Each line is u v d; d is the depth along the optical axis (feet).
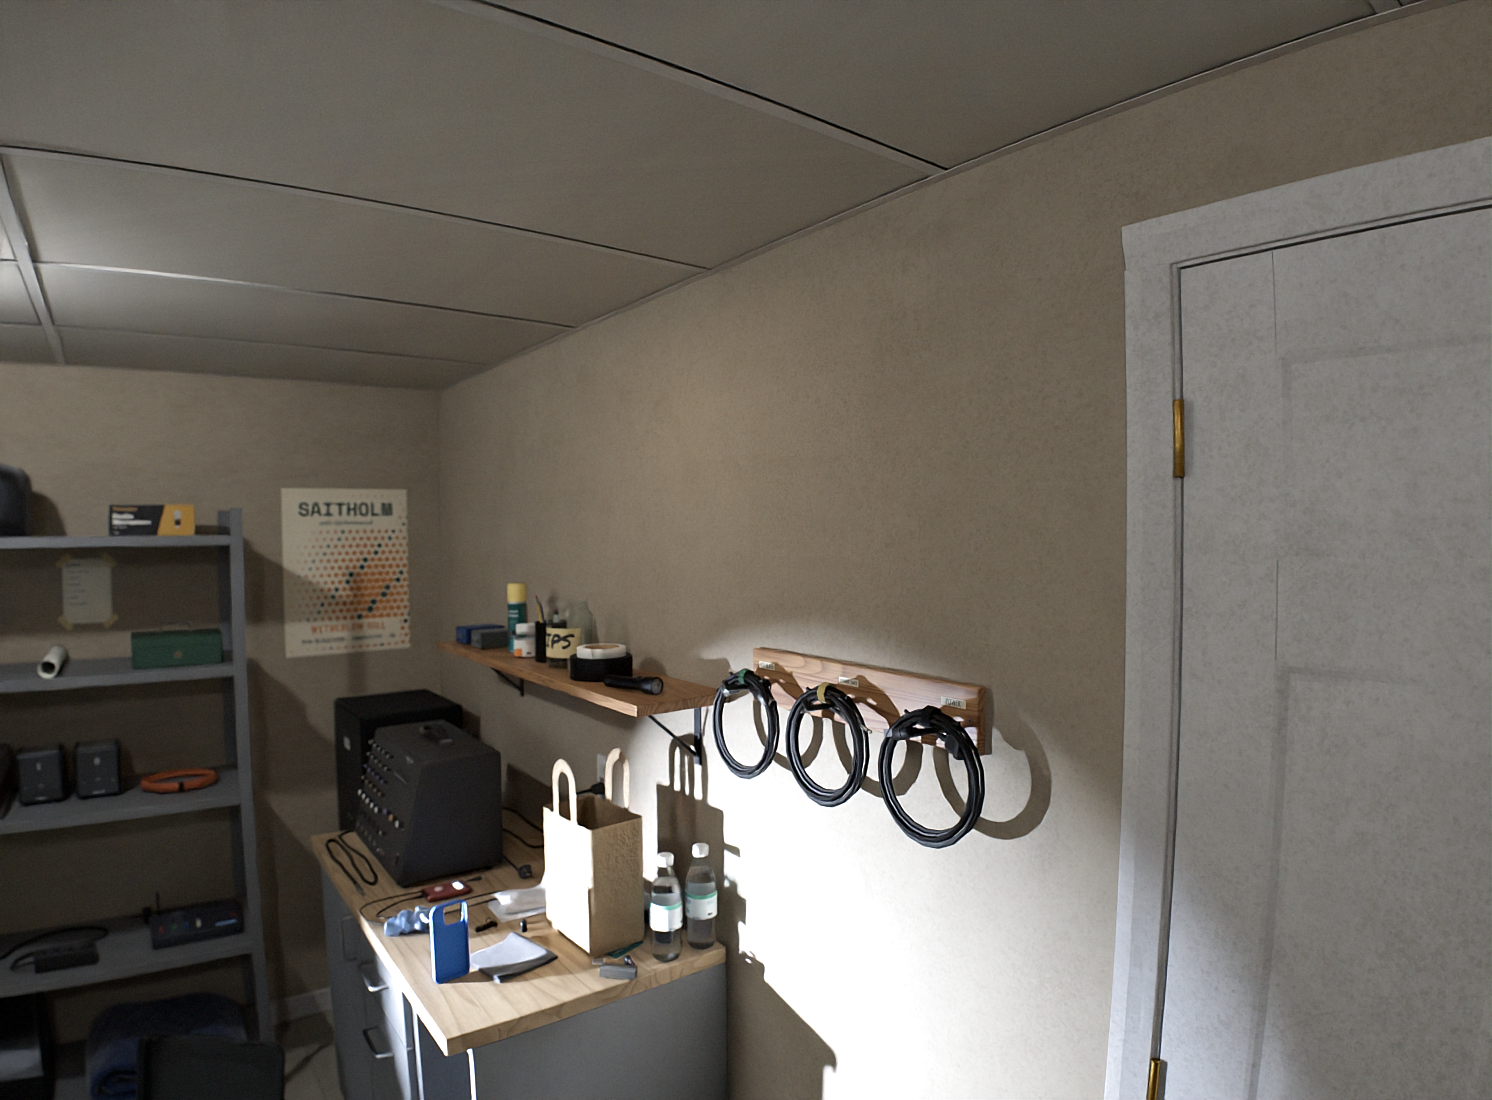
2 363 7.701
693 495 5.978
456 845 6.752
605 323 6.966
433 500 10.463
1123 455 3.454
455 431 9.960
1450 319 2.502
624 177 4.153
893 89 3.295
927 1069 4.326
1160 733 3.310
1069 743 3.674
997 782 3.978
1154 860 3.325
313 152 3.726
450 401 10.090
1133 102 3.302
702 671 5.927
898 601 4.456
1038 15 2.750
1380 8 2.497
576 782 7.550
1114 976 3.436
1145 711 3.346
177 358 8.053
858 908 4.731
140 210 4.252
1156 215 3.301
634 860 5.694
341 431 9.792
